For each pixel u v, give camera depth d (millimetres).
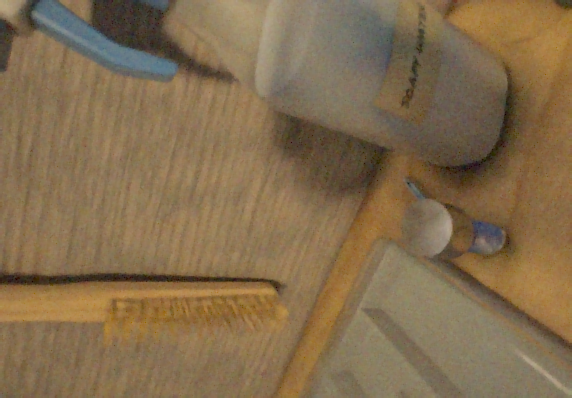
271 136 235
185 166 217
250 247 266
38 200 188
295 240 284
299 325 332
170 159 211
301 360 335
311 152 255
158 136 202
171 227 230
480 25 230
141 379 273
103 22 168
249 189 245
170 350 274
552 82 187
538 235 180
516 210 191
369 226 288
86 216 203
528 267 182
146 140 200
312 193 271
